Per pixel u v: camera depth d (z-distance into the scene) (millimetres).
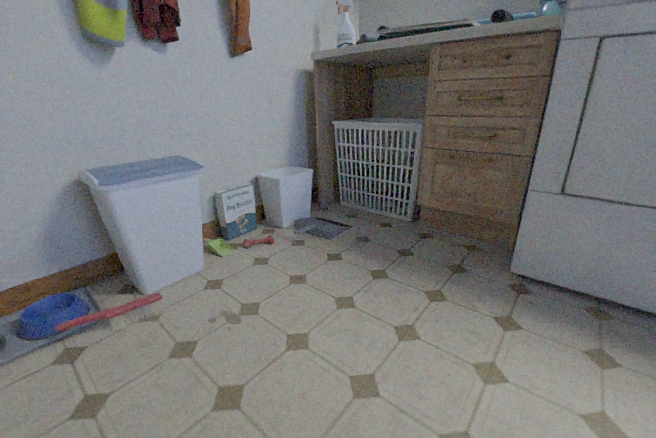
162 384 710
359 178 1915
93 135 1034
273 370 747
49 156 953
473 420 613
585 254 926
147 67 1116
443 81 1235
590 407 625
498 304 969
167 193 1002
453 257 1273
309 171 1622
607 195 845
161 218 1012
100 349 815
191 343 836
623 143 790
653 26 693
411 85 1905
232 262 1272
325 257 1298
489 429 594
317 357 784
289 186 1543
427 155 1374
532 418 610
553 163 914
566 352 771
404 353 790
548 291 1026
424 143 1367
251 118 1527
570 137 868
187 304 1005
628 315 894
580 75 812
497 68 1097
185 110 1263
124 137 1110
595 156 838
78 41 943
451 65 1201
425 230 1547
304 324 904
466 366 743
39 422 615
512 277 1116
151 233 1000
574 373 709
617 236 860
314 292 1058
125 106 1090
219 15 1279
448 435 586
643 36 707
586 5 761
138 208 943
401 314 937
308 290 1070
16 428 601
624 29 728
